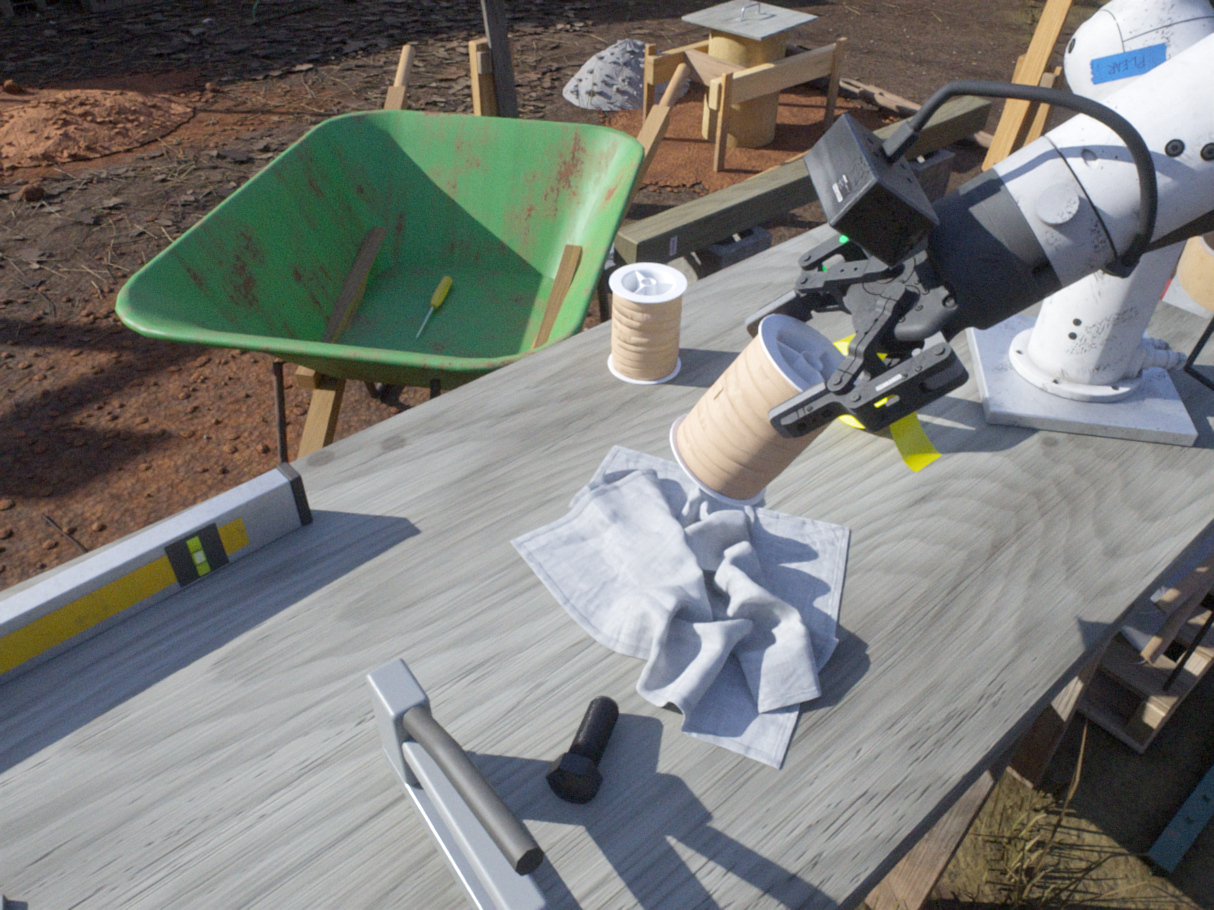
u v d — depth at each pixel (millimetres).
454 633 701
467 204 1919
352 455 856
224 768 612
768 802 600
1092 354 892
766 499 819
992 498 825
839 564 759
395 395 2200
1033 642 702
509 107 2791
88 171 3113
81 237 2779
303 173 1755
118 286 2566
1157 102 438
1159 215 450
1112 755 1493
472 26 4464
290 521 772
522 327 1759
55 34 4275
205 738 629
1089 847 1374
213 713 644
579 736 610
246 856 567
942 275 484
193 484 1952
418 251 1941
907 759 625
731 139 3346
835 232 1213
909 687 669
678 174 3178
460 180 1916
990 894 1319
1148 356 910
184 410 2142
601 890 555
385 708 537
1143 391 923
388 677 551
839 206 448
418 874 560
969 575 754
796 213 2972
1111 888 1327
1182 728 1533
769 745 630
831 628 708
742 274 1125
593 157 1871
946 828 1161
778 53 3189
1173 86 436
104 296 2525
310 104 3643
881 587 742
